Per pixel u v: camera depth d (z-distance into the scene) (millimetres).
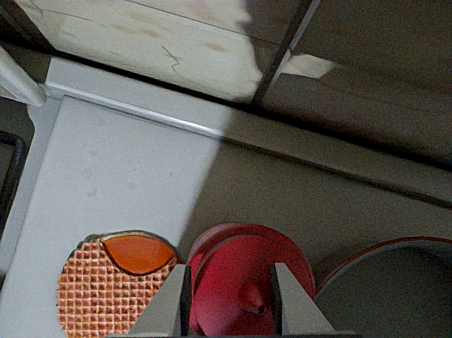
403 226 421
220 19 256
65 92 412
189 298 225
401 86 274
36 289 408
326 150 403
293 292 209
